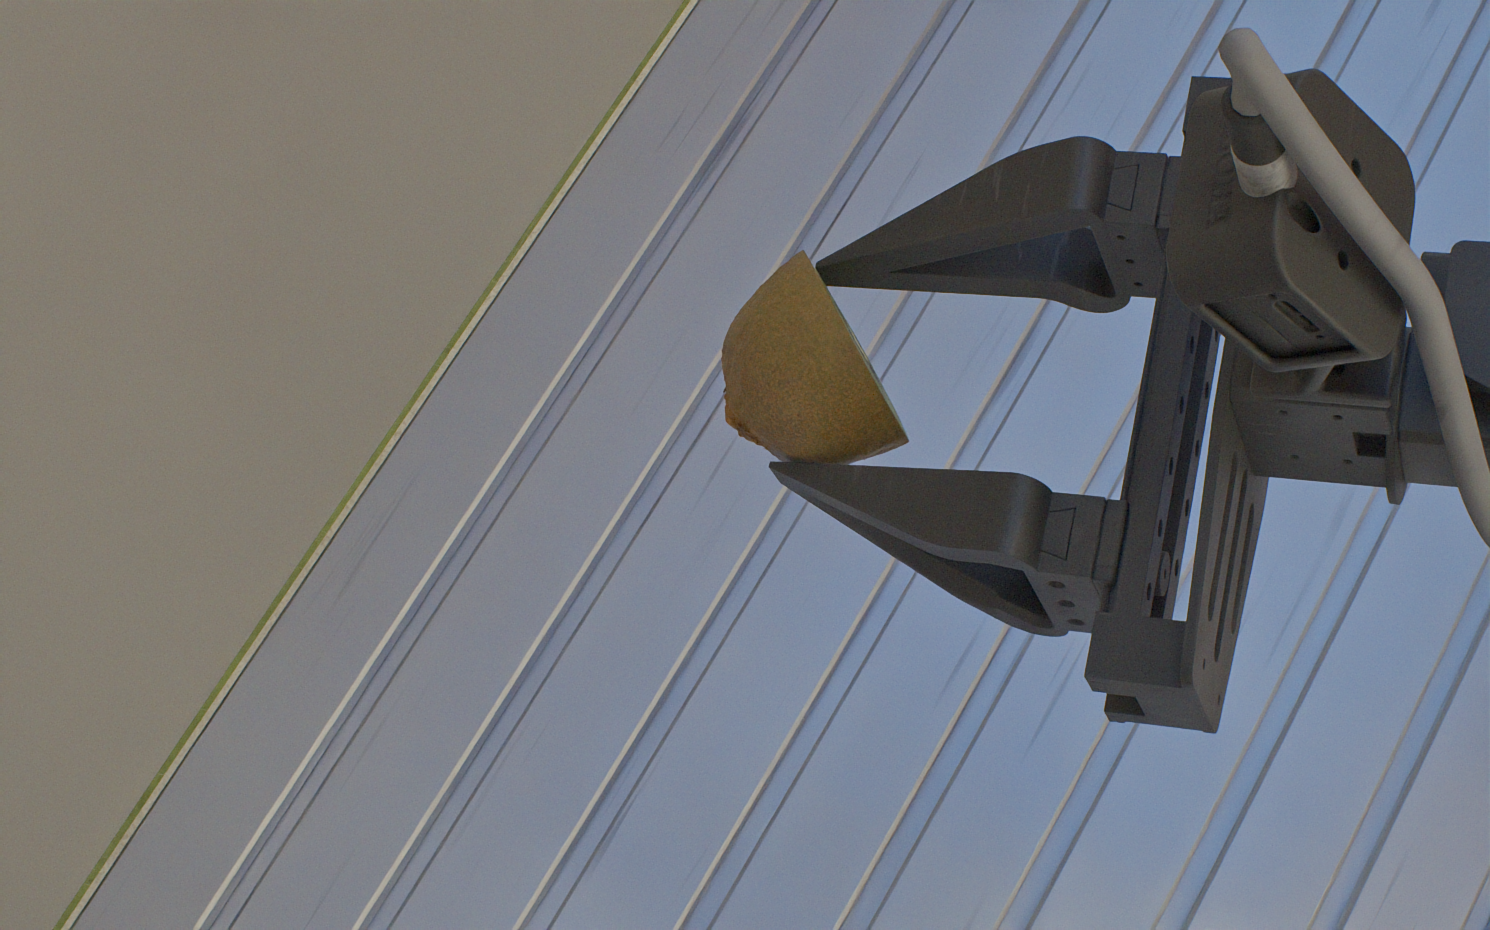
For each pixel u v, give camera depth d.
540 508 0.877
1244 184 0.460
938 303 0.909
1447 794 0.839
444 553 0.872
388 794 0.837
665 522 0.876
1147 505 0.547
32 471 0.648
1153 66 0.949
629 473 0.883
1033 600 0.584
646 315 0.907
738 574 0.876
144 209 0.635
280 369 0.770
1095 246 0.614
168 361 0.693
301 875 0.826
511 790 0.838
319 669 0.854
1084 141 0.577
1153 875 0.828
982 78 0.946
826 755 0.843
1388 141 0.489
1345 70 0.949
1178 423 0.558
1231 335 0.483
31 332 0.611
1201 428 0.583
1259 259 0.458
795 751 0.856
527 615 0.862
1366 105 0.943
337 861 0.828
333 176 0.735
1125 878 0.827
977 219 0.588
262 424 0.778
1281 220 0.457
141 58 0.596
